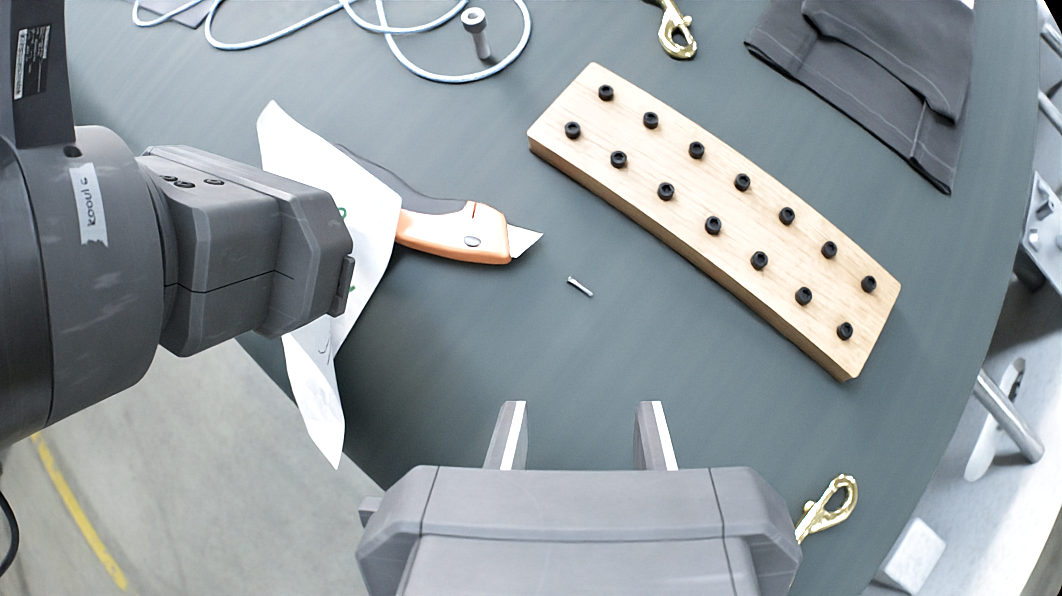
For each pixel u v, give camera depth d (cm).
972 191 31.4
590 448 31.5
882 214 32.1
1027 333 40.9
